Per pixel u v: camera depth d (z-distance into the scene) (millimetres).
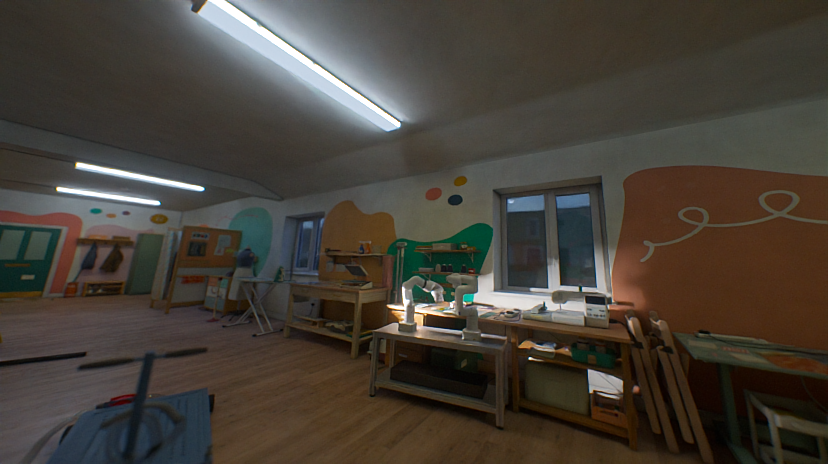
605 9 1394
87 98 2311
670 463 1389
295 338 3411
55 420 1616
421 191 3314
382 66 1843
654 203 2067
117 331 3520
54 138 2960
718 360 1291
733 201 1838
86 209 6573
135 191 5648
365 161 3434
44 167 4212
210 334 3491
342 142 3047
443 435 1568
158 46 1717
